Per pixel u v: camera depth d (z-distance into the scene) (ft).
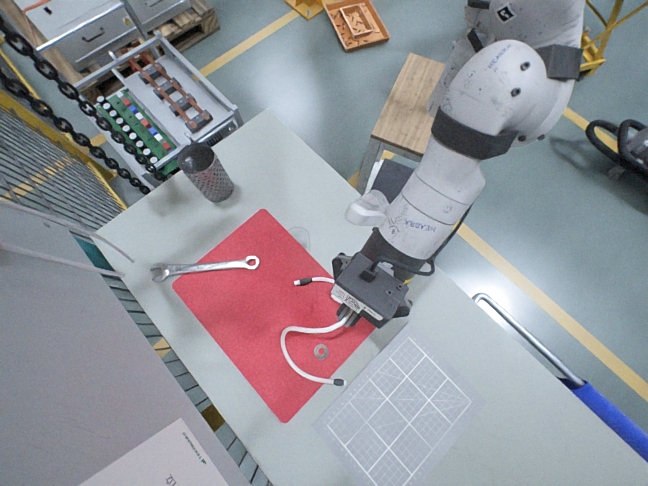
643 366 4.363
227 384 1.569
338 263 1.285
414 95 2.865
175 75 3.557
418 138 2.714
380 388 1.561
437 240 1.005
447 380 1.576
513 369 1.606
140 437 0.974
